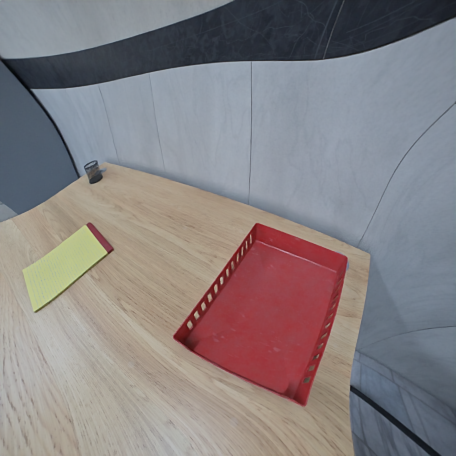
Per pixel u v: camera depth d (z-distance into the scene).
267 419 0.262
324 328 0.359
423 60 0.268
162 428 0.258
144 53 0.505
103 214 0.694
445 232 0.373
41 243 0.597
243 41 0.361
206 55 0.423
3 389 0.311
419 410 0.739
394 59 0.276
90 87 0.751
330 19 0.285
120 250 0.563
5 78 1.049
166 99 0.597
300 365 0.322
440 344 0.570
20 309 0.414
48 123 1.213
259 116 0.485
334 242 0.552
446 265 0.412
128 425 0.262
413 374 0.743
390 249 0.474
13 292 0.451
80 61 0.682
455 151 0.301
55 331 0.373
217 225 0.622
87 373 0.314
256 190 0.658
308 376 0.277
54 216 0.718
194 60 0.448
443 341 0.556
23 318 0.397
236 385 0.309
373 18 0.269
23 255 0.556
